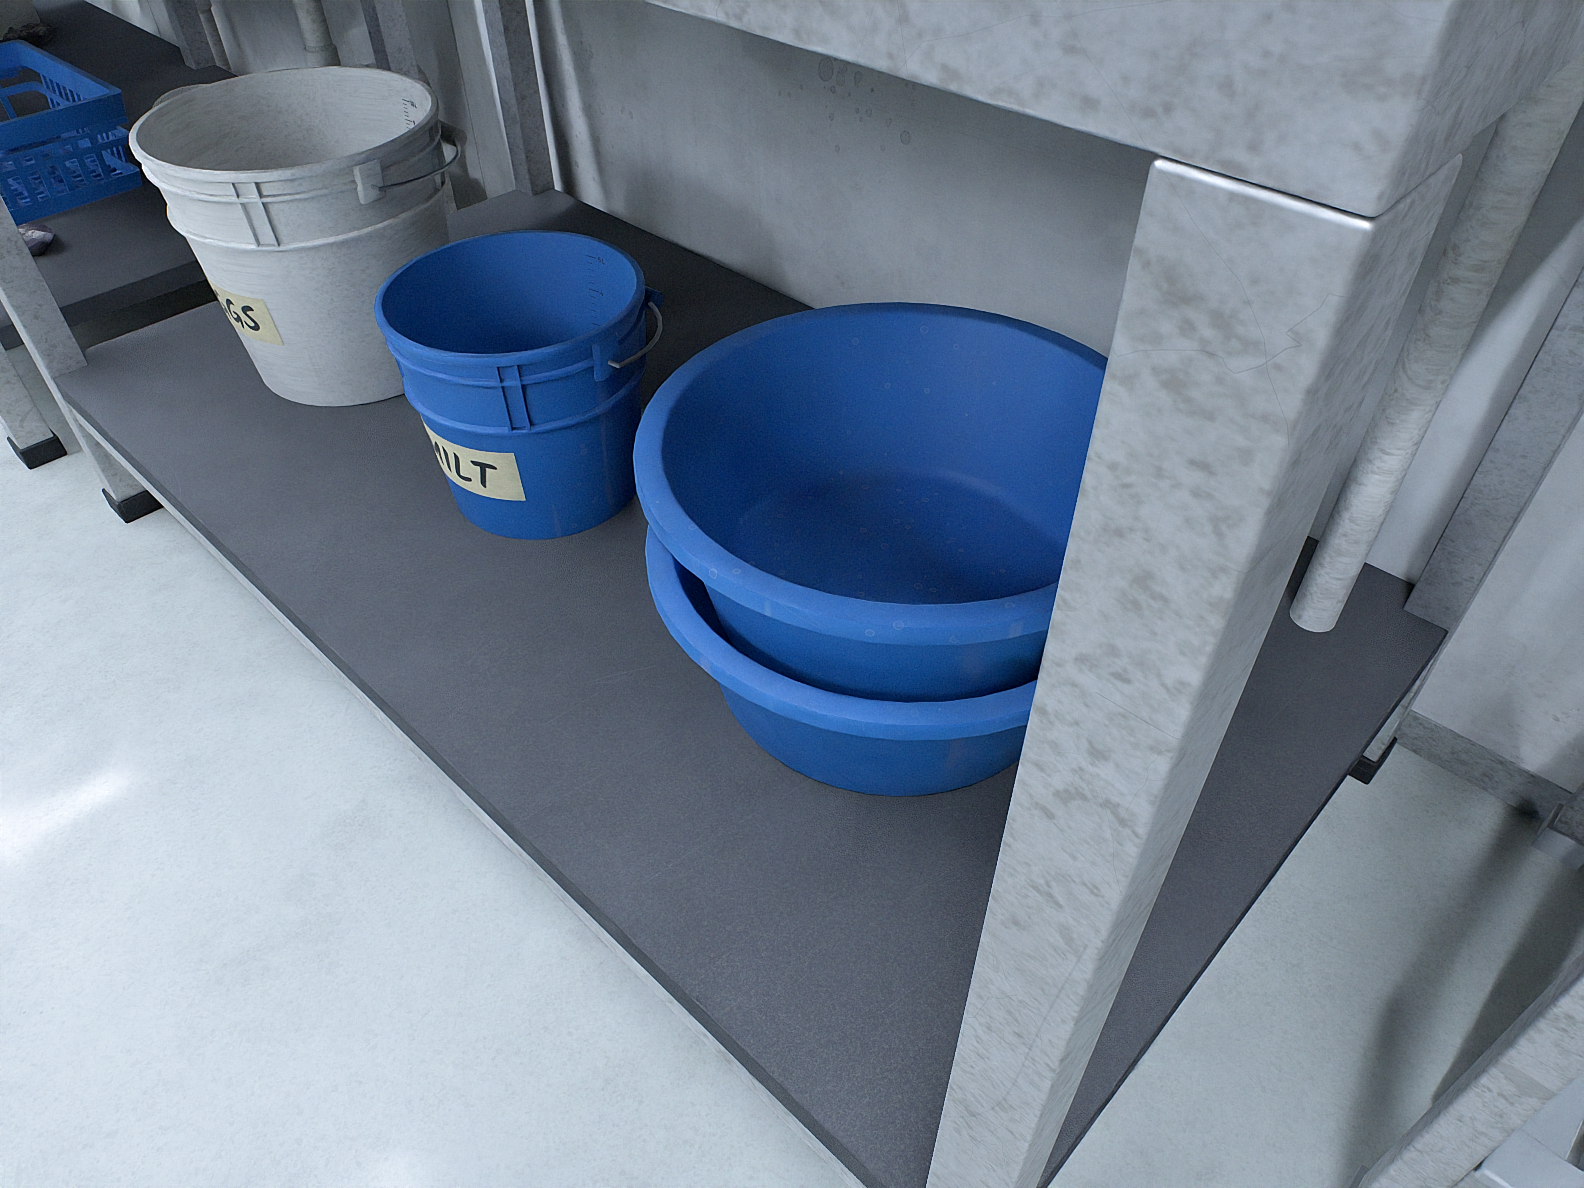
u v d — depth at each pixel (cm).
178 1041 85.5
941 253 115.1
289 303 104.3
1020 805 31.7
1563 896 93.8
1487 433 85.9
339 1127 80.7
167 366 120.0
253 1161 79.0
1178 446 21.7
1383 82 16.0
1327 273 18.0
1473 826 99.0
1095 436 23.0
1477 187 65.4
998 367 83.8
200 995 88.2
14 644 117.2
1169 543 23.1
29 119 144.7
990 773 77.5
